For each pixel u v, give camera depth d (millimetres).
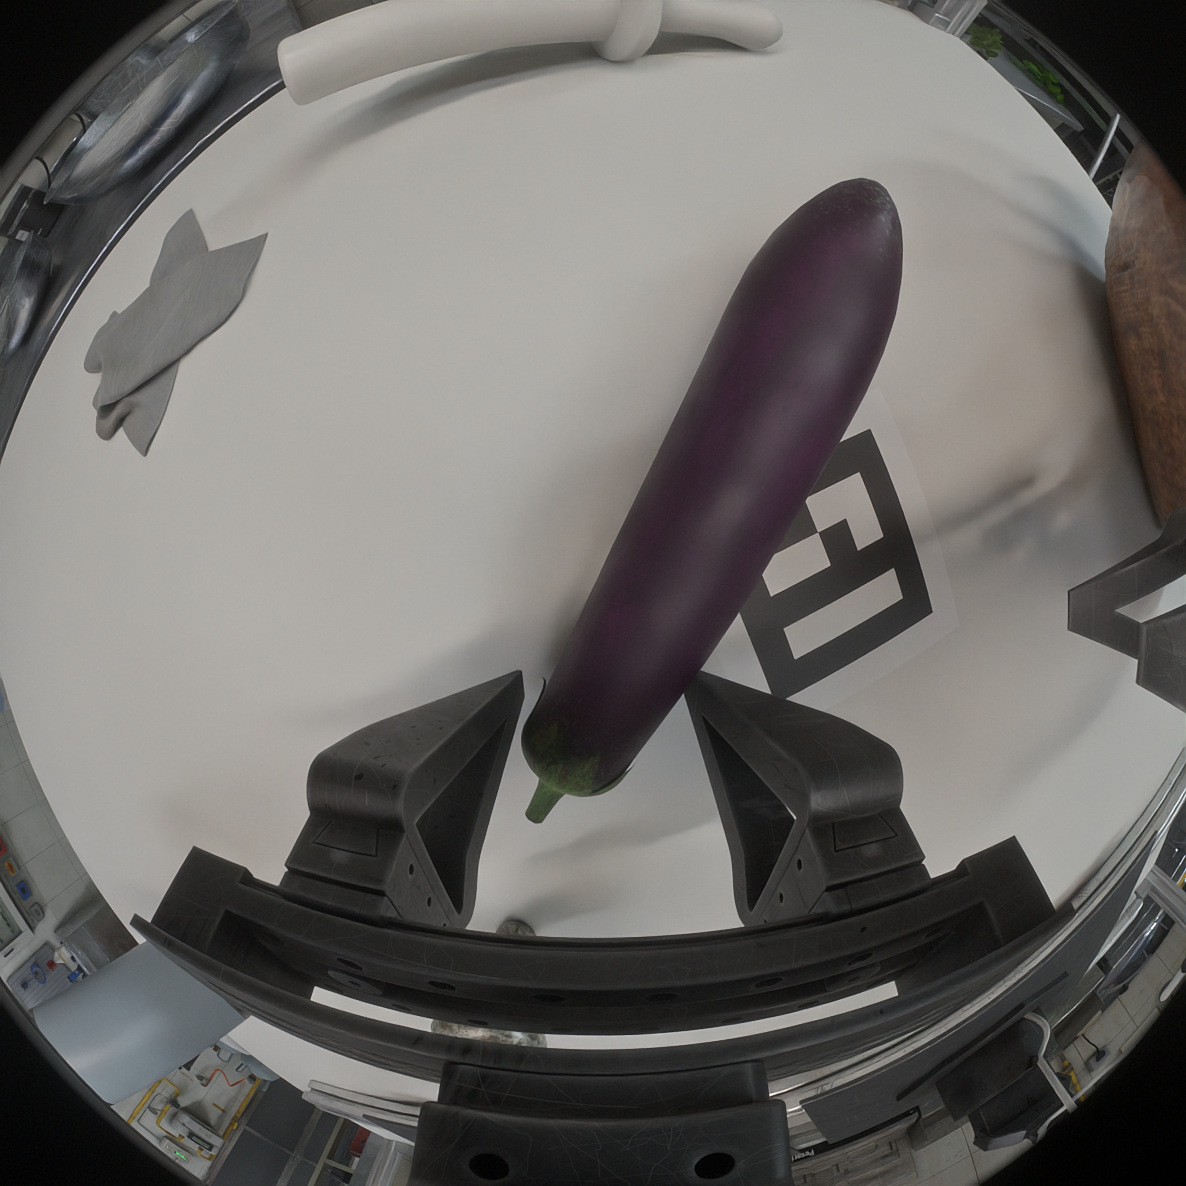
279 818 178
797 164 125
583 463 148
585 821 165
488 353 145
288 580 160
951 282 126
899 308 132
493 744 120
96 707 186
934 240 124
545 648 157
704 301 138
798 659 152
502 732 123
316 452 153
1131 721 142
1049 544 138
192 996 115
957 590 145
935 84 94
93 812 209
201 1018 109
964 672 148
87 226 151
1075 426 128
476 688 121
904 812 158
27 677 200
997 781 153
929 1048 135
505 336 144
